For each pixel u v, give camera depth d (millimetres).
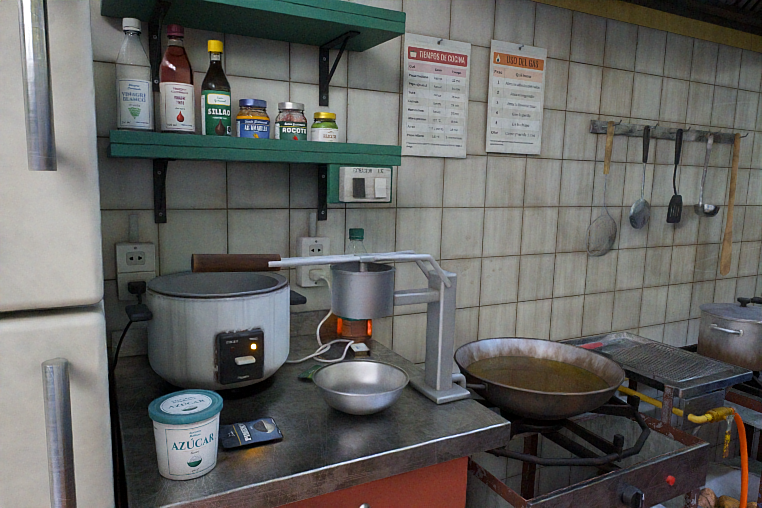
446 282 978
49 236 539
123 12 1061
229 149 1031
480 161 1579
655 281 2030
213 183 1239
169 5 995
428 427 892
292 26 1132
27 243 531
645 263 1988
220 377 951
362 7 1115
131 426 869
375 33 1172
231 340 948
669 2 1845
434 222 1534
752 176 2228
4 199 518
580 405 1165
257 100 1133
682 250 2080
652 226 1977
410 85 1426
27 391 549
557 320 1817
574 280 1828
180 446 710
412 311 1541
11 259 527
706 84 2008
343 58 1342
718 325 1620
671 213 1933
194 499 683
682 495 1291
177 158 1015
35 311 574
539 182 1695
